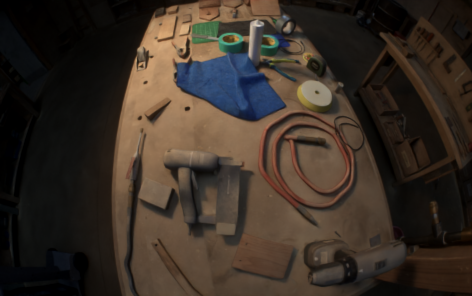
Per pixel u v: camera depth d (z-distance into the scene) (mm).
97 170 1417
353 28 2563
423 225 1112
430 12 1222
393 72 1371
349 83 1856
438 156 1439
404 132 1376
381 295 890
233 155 559
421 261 198
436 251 179
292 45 800
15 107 1440
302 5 2837
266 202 499
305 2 2744
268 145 572
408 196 1269
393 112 1420
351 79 1890
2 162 1138
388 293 882
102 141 1545
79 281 941
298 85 680
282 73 689
